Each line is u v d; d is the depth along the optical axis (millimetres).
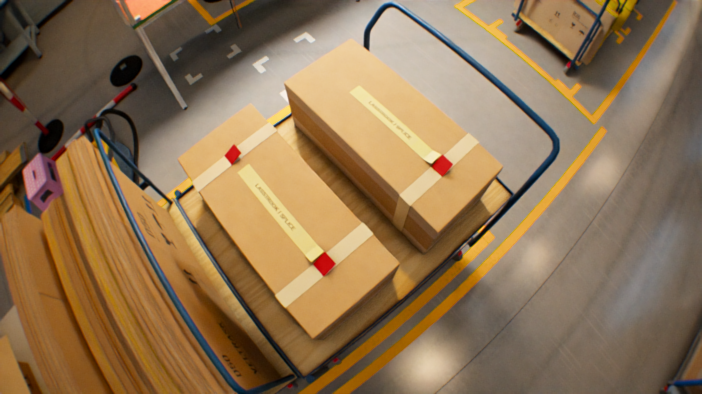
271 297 1133
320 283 916
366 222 1228
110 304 867
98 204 977
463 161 1043
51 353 789
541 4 2210
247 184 1019
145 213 1352
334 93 1135
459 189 1010
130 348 911
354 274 924
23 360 972
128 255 926
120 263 902
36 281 887
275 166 1041
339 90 1139
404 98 1126
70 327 932
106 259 919
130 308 867
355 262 936
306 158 1319
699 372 1255
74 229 1055
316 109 1112
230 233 966
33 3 2565
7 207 1860
